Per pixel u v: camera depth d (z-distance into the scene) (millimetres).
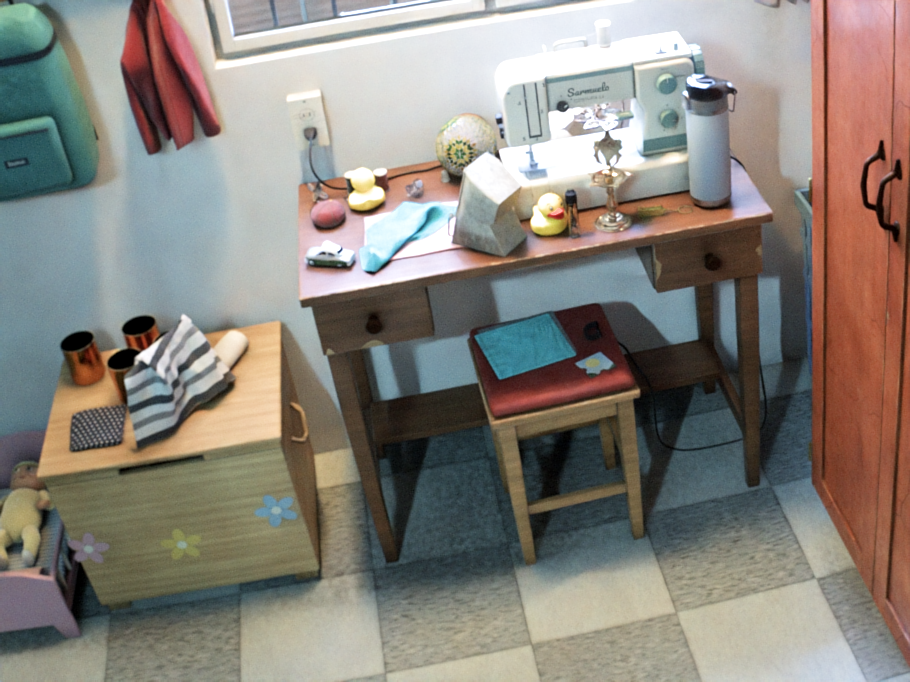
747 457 2785
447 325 2912
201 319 2729
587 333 2610
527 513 2572
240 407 2480
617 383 2476
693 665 2389
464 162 2544
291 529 2530
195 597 2563
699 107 2347
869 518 2350
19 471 2642
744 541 2683
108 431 2396
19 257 2536
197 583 2532
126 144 2496
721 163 2409
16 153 2236
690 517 2756
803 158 2963
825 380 2508
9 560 2508
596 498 2619
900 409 2106
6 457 2687
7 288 2560
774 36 2795
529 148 2476
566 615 2517
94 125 2457
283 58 2511
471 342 2623
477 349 2583
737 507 2777
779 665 2378
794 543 2670
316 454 2979
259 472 2442
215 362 2489
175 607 2536
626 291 3002
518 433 2476
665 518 2757
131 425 2432
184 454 2361
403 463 2945
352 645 2451
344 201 2550
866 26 1961
